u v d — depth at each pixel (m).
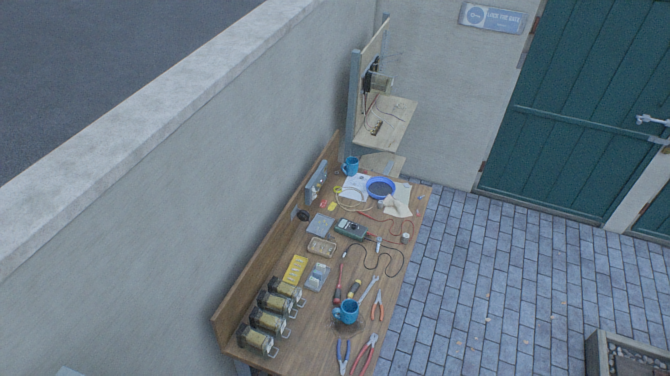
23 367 1.001
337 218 2.418
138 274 1.316
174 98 1.317
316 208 2.467
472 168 3.632
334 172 2.701
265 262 2.024
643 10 2.509
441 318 2.892
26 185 1.018
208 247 1.695
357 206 2.493
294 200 2.171
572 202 3.516
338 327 1.934
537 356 2.726
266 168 2.017
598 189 3.356
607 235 3.506
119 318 1.289
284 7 1.879
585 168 3.282
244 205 1.902
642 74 2.727
